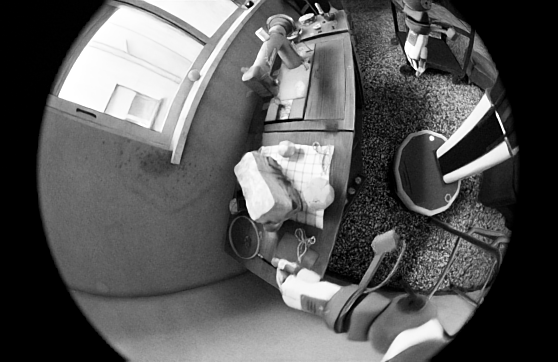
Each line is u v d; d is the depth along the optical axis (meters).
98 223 0.193
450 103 0.542
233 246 0.550
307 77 0.501
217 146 0.581
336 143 0.401
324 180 0.350
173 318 0.263
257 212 0.323
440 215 0.562
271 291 0.651
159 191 0.398
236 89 0.607
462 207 0.436
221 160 0.607
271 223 0.365
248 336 0.310
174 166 0.439
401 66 0.770
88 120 0.173
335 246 0.986
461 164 0.279
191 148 0.487
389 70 0.923
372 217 0.882
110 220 0.237
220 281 0.631
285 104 0.534
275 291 0.657
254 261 0.480
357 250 0.884
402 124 0.844
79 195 0.136
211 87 0.503
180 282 0.442
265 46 0.383
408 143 0.634
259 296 0.589
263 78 0.370
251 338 0.302
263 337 0.318
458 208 0.462
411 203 0.577
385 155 0.905
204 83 0.448
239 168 0.398
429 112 0.693
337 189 0.375
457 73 0.347
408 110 0.815
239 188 0.595
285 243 0.425
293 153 0.459
